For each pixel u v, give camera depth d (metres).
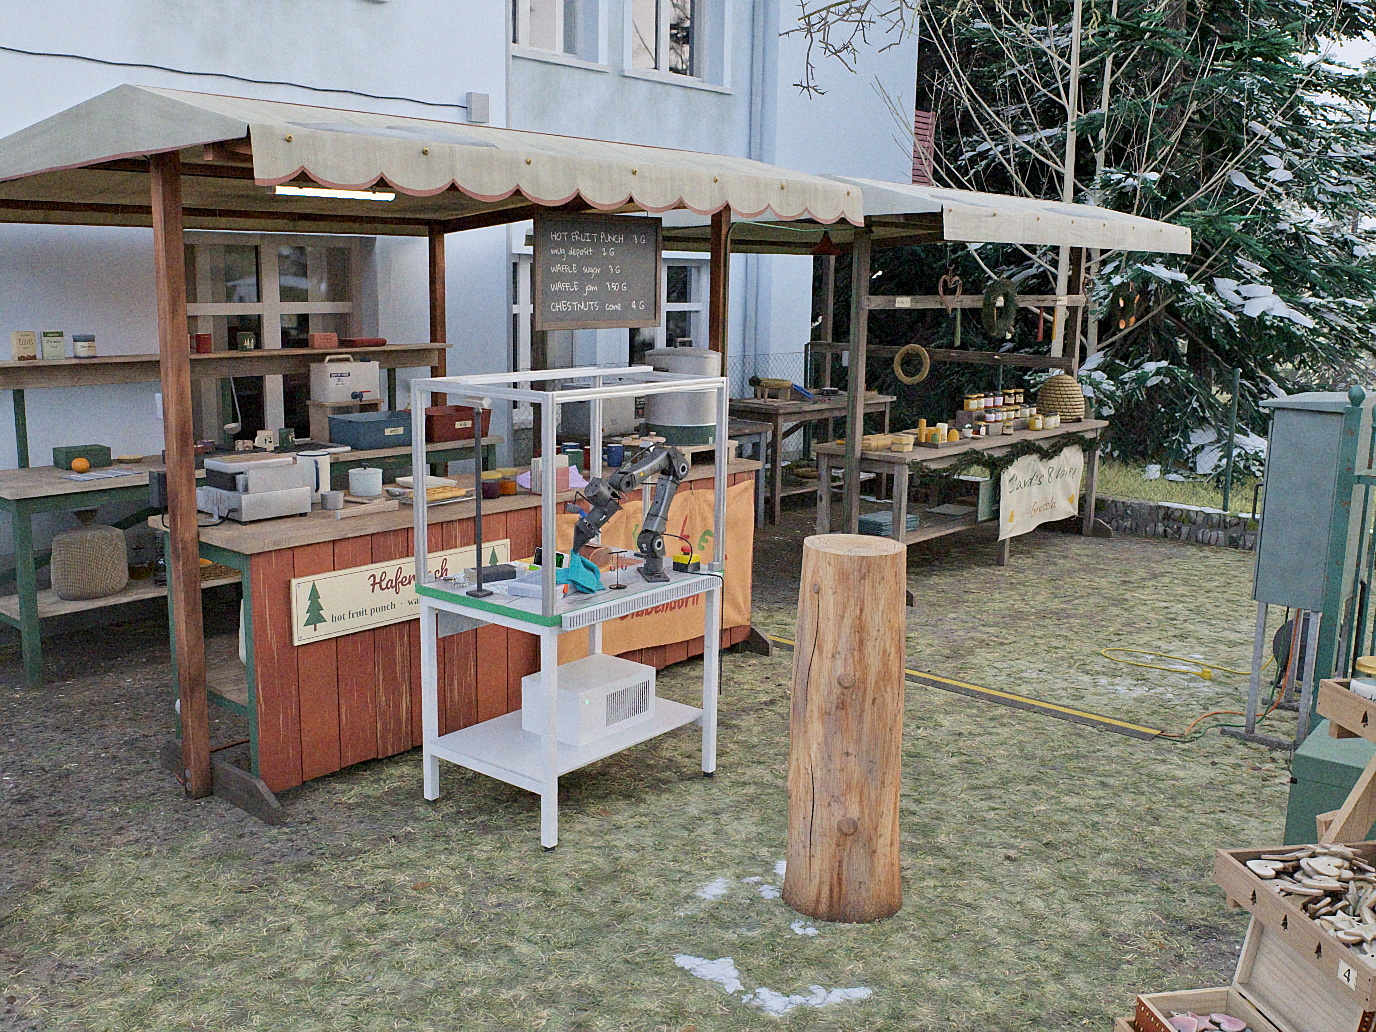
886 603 3.429
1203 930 3.545
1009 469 7.721
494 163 4.031
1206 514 8.773
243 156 3.637
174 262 3.971
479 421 3.917
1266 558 4.864
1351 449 4.284
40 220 5.754
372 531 4.334
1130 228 7.722
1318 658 4.439
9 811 4.153
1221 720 5.246
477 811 4.228
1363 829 1.974
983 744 4.934
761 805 4.333
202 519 4.348
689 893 3.697
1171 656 6.097
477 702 4.822
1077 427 8.428
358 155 3.655
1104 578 7.690
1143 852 4.025
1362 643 4.675
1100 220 7.408
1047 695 5.524
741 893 3.717
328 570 4.246
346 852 3.923
